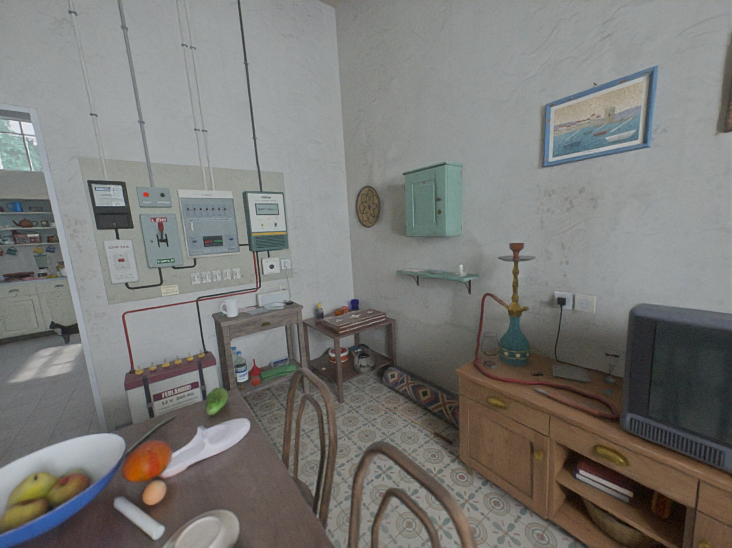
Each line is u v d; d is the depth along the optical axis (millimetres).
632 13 1206
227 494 713
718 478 850
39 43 1692
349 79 2710
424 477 586
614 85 1268
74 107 1793
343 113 2856
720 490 854
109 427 2030
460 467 1685
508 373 1477
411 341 2530
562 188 1478
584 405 1156
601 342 1439
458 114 1879
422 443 1884
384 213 2579
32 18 1671
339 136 2886
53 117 1747
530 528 1338
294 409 2320
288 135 2583
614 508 1107
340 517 1433
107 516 678
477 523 1371
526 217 1634
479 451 1519
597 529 1219
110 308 1974
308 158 2713
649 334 927
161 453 756
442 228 1891
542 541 1283
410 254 2393
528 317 1702
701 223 1134
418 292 2381
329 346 3039
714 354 825
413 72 2117
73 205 1827
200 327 2287
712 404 842
